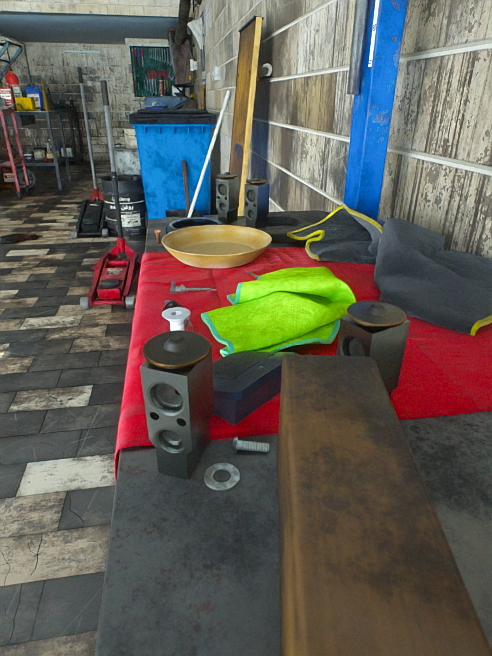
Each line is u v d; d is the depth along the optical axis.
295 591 0.122
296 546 0.133
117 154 4.097
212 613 0.189
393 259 0.508
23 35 6.731
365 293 0.499
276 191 1.713
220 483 0.250
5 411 1.717
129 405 0.311
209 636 0.180
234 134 1.954
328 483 0.154
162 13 5.058
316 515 0.142
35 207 4.901
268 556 0.212
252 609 0.190
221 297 0.486
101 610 0.190
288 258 0.607
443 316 0.418
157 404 0.235
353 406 0.193
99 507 1.318
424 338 0.406
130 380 0.340
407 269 0.498
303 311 0.393
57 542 1.213
